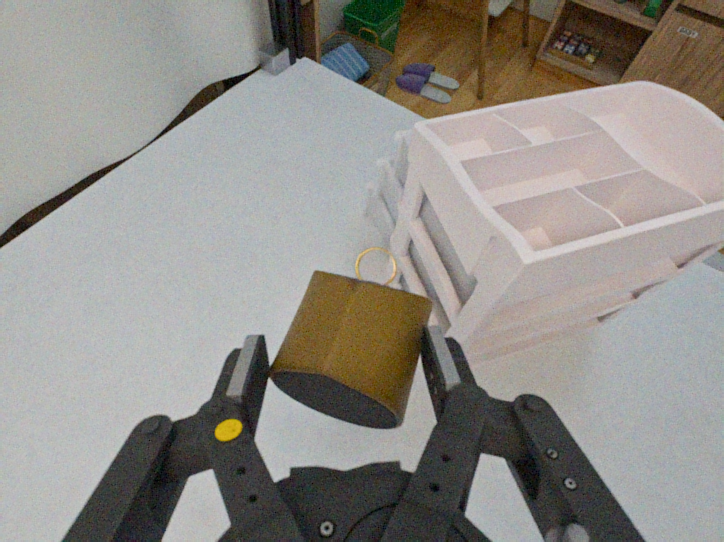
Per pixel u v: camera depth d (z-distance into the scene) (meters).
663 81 1.587
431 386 0.158
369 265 0.532
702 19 1.417
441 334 0.163
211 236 0.542
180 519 0.382
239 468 0.105
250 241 0.541
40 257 0.513
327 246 0.544
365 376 0.148
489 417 0.129
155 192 0.574
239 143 0.630
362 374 0.148
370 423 0.180
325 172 0.609
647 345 0.496
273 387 0.448
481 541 0.092
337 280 0.171
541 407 0.124
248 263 0.524
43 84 0.472
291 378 0.160
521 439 0.126
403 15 2.119
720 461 0.432
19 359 0.448
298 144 0.636
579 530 0.092
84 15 0.460
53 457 0.402
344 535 0.094
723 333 0.509
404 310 0.168
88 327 0.471
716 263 1.418
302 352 0.154
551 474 0.106
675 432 0.445
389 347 0.157
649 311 0.519
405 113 0.685
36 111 0.484
